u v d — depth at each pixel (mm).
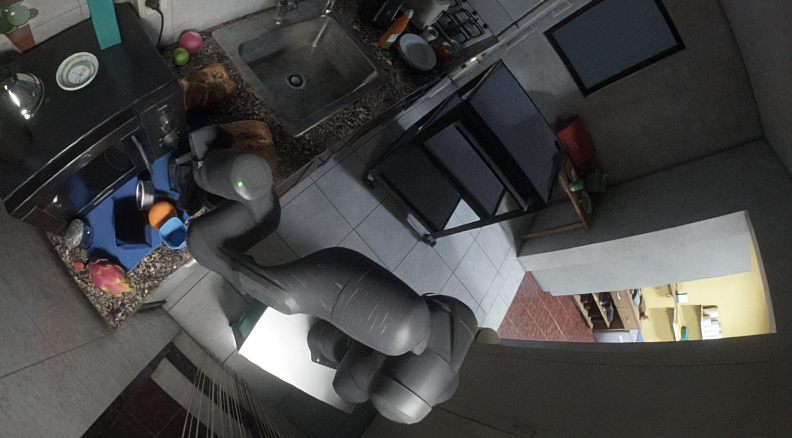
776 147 1140
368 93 1112
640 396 779
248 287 399
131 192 604
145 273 593
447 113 1310
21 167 288
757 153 1335
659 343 1184
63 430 180
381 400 366
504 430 1065
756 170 1277
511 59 2447
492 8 1765
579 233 2438
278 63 1104
